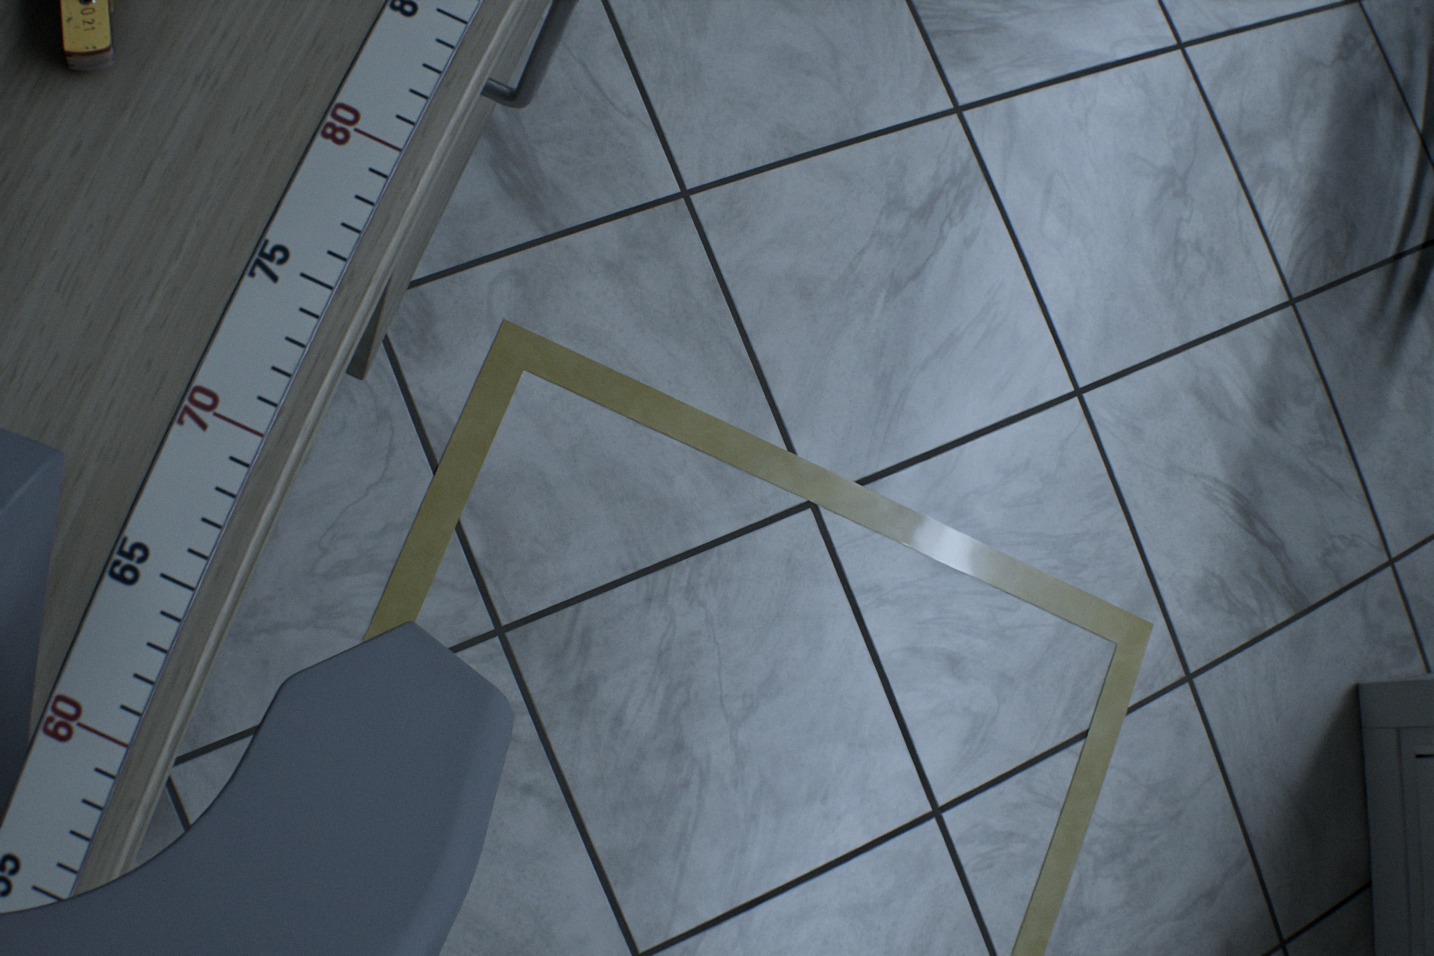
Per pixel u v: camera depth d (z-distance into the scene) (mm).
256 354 435
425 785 147
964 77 1521
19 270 418
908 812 1385
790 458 1401
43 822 397
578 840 1294
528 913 1272
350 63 457
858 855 1365
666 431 1371
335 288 445
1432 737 1440
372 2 462
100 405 420
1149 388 1529
